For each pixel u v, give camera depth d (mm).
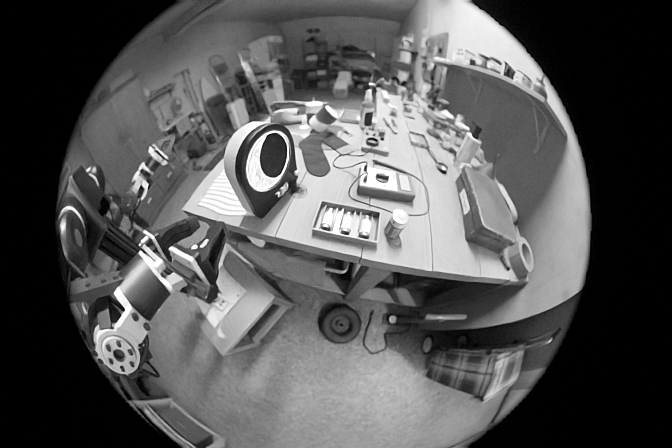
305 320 973
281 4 921
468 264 272
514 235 218
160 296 89
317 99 3425
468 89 518
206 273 114
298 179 420
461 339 713
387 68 3296
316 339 900
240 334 535
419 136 566
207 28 808
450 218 341
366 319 961
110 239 144
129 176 935
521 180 285
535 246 204
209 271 117
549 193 138
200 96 1857
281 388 685
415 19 777
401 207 361
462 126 472
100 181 119
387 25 1871
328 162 452
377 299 858
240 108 2257
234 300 609
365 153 464
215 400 521
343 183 406
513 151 306
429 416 393
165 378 479
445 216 344
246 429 387
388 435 356
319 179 417
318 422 512
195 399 460
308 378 740
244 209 370
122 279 57
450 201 371
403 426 393
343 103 3178
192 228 178
